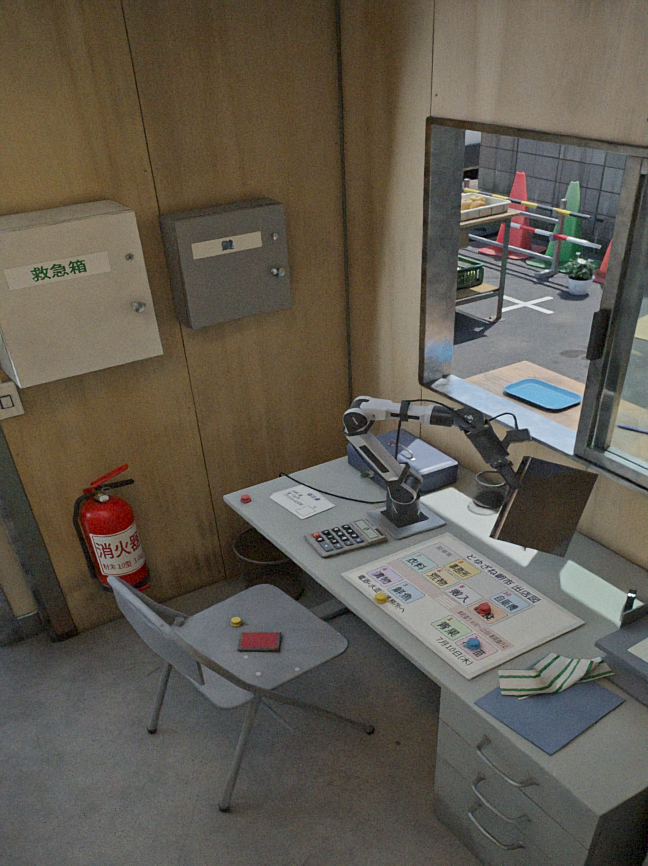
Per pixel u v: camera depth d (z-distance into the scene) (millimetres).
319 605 2831
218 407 2578
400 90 2020
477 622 1867
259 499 2351
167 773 2300
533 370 2602
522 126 1763
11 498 2378
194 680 1872
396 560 2074
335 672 2604
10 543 2509
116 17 1841
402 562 2066
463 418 1925
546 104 1690
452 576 2011
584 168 5939
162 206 2133
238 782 2264
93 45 1849
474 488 2354
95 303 2022
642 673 1609
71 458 2411
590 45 1555
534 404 2402
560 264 5908
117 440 2457
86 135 1946
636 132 1552
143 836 2134
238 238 2187
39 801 2238
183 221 2085
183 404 2505
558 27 1594
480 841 1953
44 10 1765
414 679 2565
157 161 2063
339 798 2207
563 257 5878
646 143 1545
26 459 2338
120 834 2141
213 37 1968
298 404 2737
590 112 1615
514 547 2109
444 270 2233
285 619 2248
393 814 2159
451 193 2138
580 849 1583
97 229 1924
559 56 1619
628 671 1716
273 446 2784
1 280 1878
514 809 1740
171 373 2424
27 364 2020
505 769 1698
